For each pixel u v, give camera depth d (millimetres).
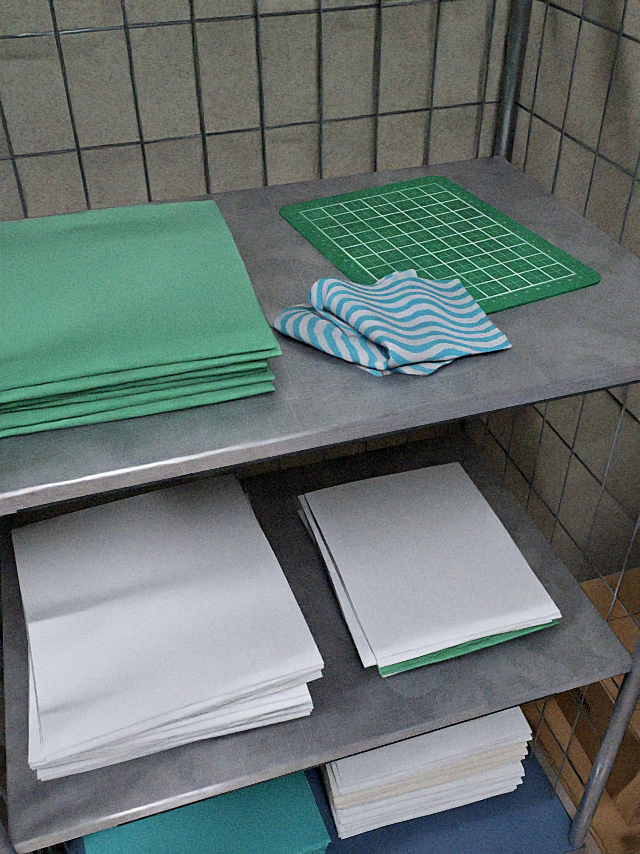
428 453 1317
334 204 962
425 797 1276
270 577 1005
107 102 934
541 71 1070
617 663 1008
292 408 663
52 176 963
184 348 655
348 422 649
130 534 1061
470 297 790
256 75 966
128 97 938
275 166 1037
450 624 1002
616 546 1749
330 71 989
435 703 968
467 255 860
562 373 698
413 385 686
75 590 990
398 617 1011
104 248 791
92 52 900
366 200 970
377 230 907
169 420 653
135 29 899
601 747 1127
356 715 957
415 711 960
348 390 682
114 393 649
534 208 954
